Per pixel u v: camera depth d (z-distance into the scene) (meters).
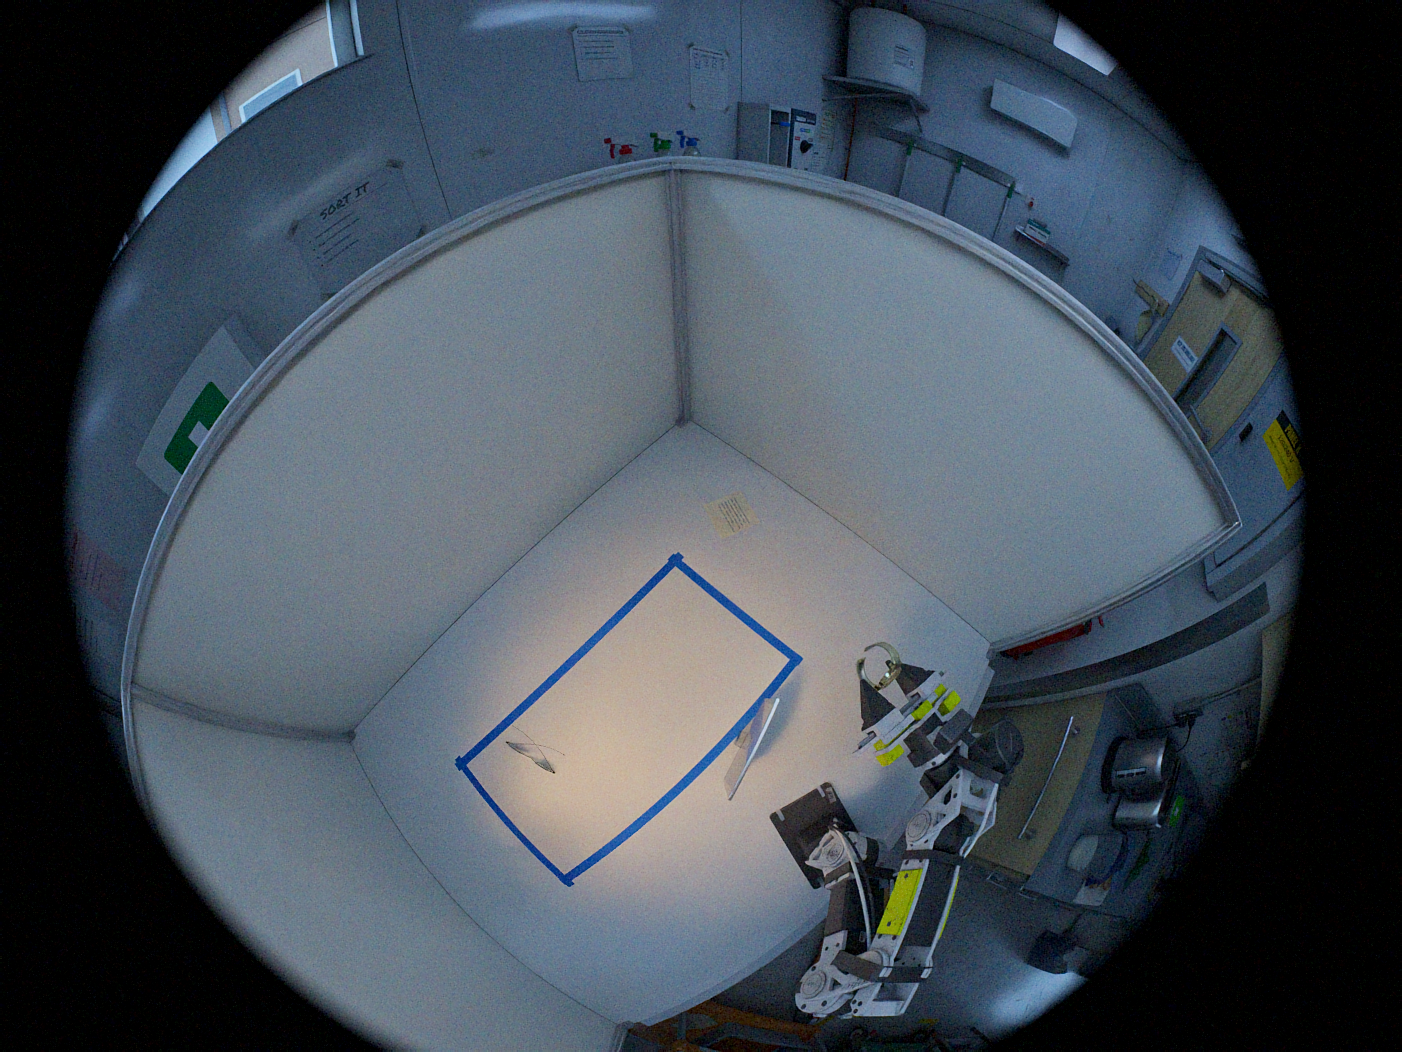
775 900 0.371
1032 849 0.303
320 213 0.290
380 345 0.284
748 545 0.743
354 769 0.438
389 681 0.568
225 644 0.193
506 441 0.535
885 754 0.331
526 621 0.673
